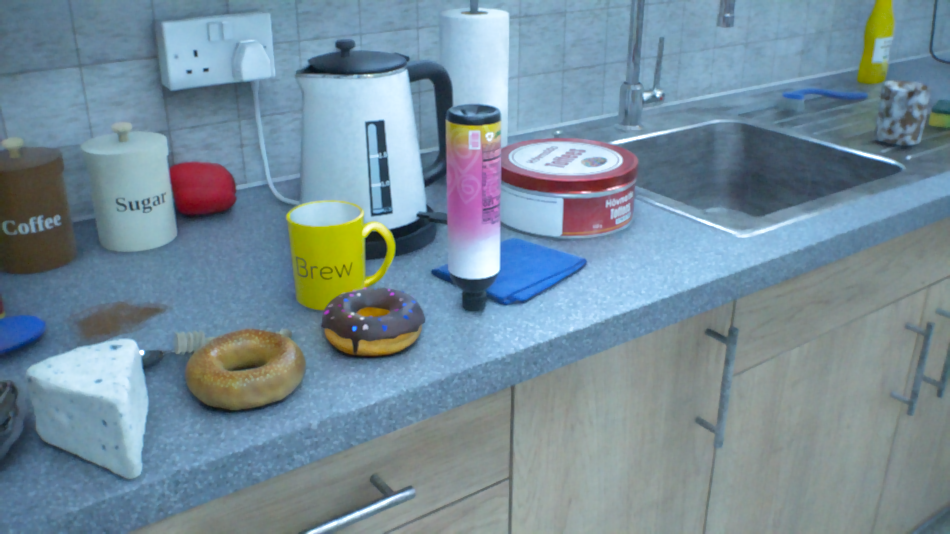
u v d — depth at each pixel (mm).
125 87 1150
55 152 1020
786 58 1939
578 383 985
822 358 1294
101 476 671
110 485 661
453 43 1246
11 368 818
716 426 1115
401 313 843
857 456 1477
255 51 1165
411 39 1376
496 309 933
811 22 1950
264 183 1308
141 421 711
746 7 1807
